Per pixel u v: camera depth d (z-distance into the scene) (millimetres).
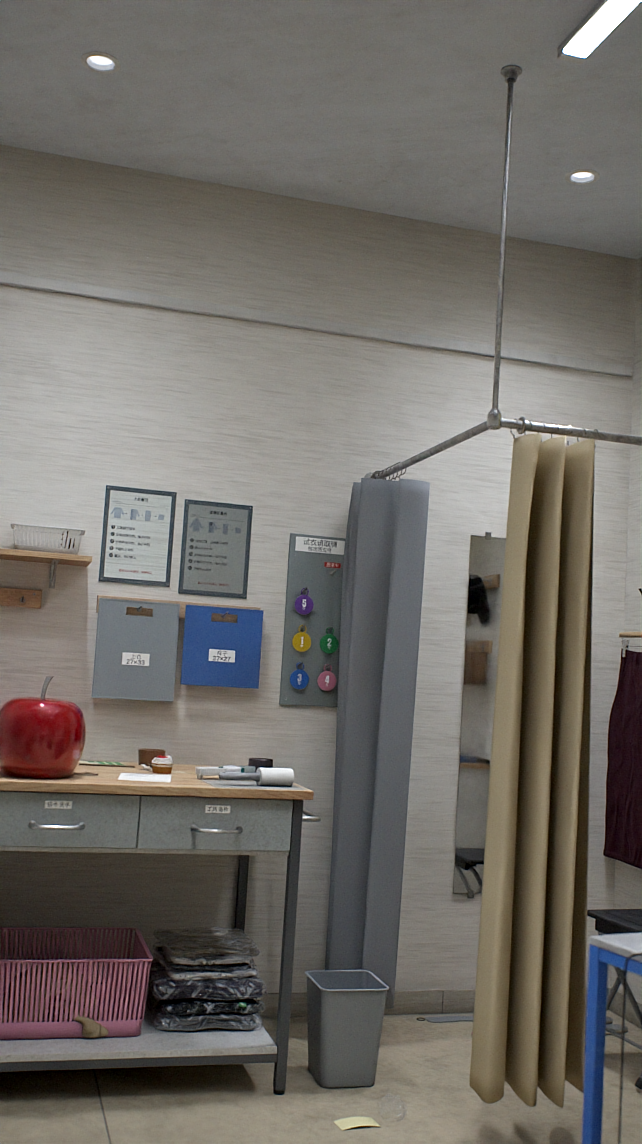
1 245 3732
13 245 3743
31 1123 2807
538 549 3022
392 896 3608
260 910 3815
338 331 4015
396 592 3697
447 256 4178
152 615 3750
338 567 3961
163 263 3879
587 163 3633
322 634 3928
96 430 3776
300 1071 3294
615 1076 3420
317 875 3878
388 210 4090
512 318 4234
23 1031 3032
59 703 3059
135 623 3728
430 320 4141
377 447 4049
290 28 2978
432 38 2983
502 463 4181
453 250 4186
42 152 3791
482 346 4167
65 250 3790
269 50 3089
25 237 3756
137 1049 3016
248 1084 3164
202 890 3766
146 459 3815
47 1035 3049
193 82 3282
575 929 3020
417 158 3671
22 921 3601
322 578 3943
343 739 3697
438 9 2854
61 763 3033
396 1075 3311
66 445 3745
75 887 3654
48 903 3627
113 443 3788
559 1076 2823
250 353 3942
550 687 2897
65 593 3710
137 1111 2924
